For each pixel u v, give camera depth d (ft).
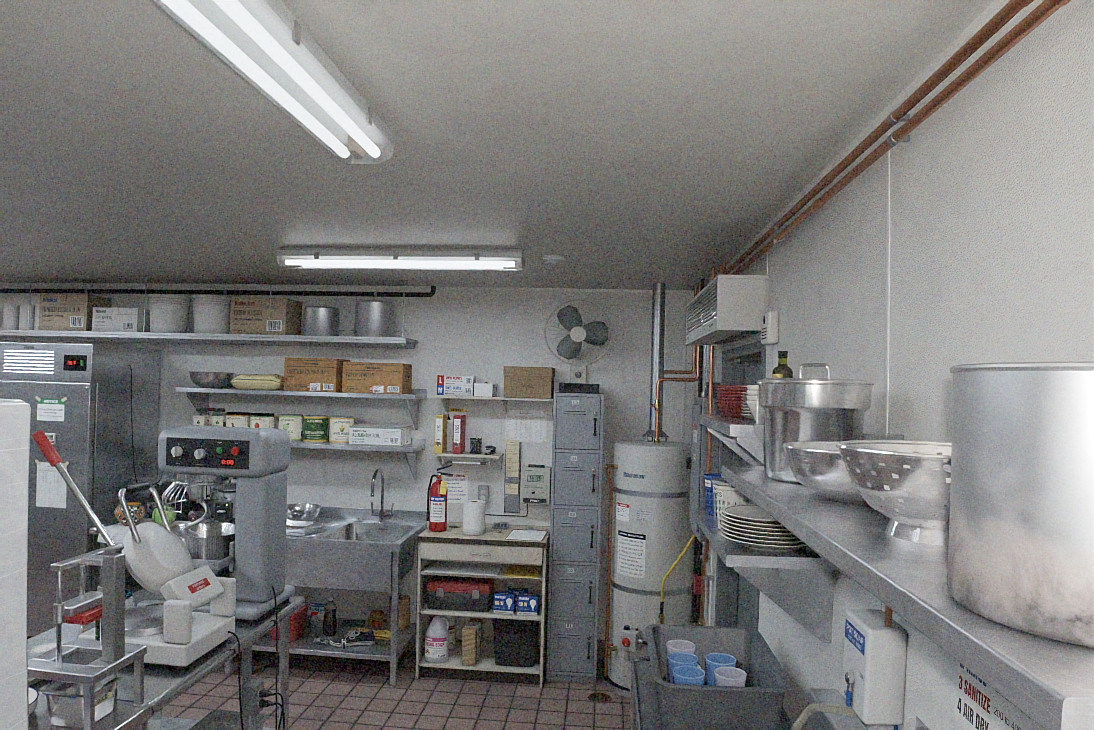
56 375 14.250
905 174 4.860
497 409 15.905
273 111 5.628
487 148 6.464
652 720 6.932
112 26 4.201
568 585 14.439
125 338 16.601
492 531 15.002
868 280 5.553
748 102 5.218
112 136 6.233
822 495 4.071
